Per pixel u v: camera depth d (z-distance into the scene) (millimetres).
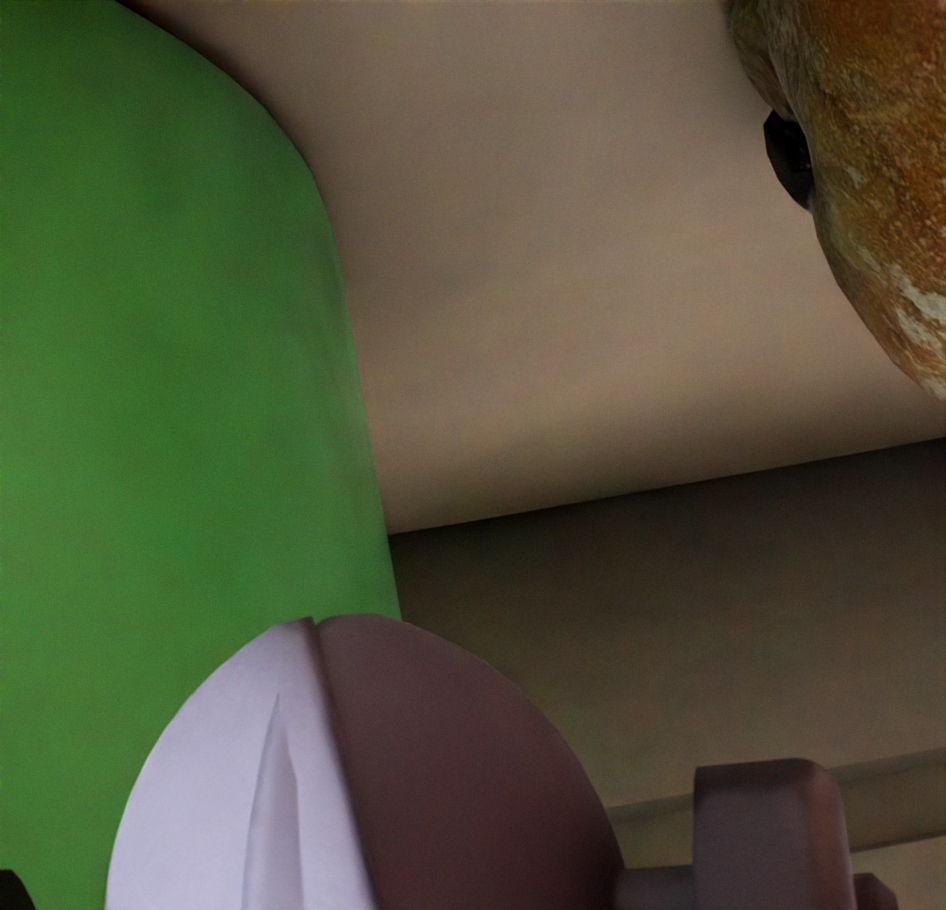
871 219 170
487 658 309
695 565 314
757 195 238
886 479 319
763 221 244
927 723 295
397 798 71
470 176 224
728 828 75
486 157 221
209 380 164
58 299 154
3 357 147
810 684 301
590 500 323
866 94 162
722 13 203
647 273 251
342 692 75
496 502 312
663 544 317
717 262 251
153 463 152
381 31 198
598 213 236
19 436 143
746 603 310
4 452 142
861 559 312
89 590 140
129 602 142
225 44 196
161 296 164
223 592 151
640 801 294
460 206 230
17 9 170
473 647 311
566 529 320
